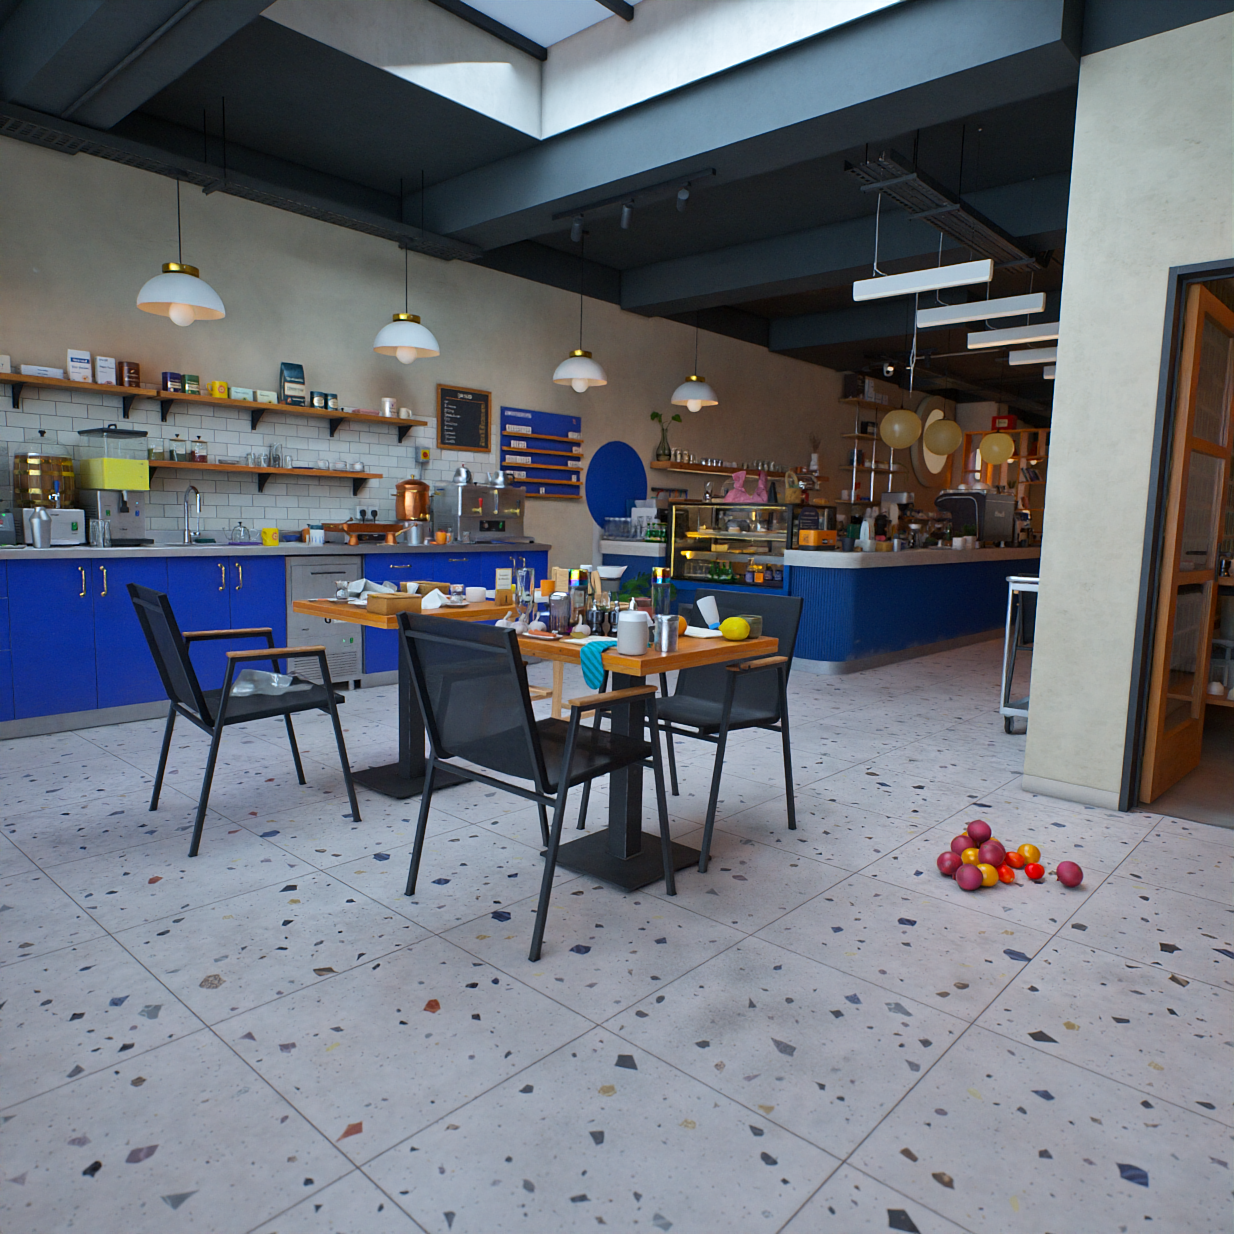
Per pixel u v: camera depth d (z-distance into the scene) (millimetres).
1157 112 3296
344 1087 1729
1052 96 4395
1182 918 2577
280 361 5543
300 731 4460
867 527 7074
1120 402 3443
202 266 5145
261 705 3082
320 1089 1721
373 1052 1843
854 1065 1841
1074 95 4379
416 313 6237
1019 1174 1544
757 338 9338
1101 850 3103
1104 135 3417
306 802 3391
